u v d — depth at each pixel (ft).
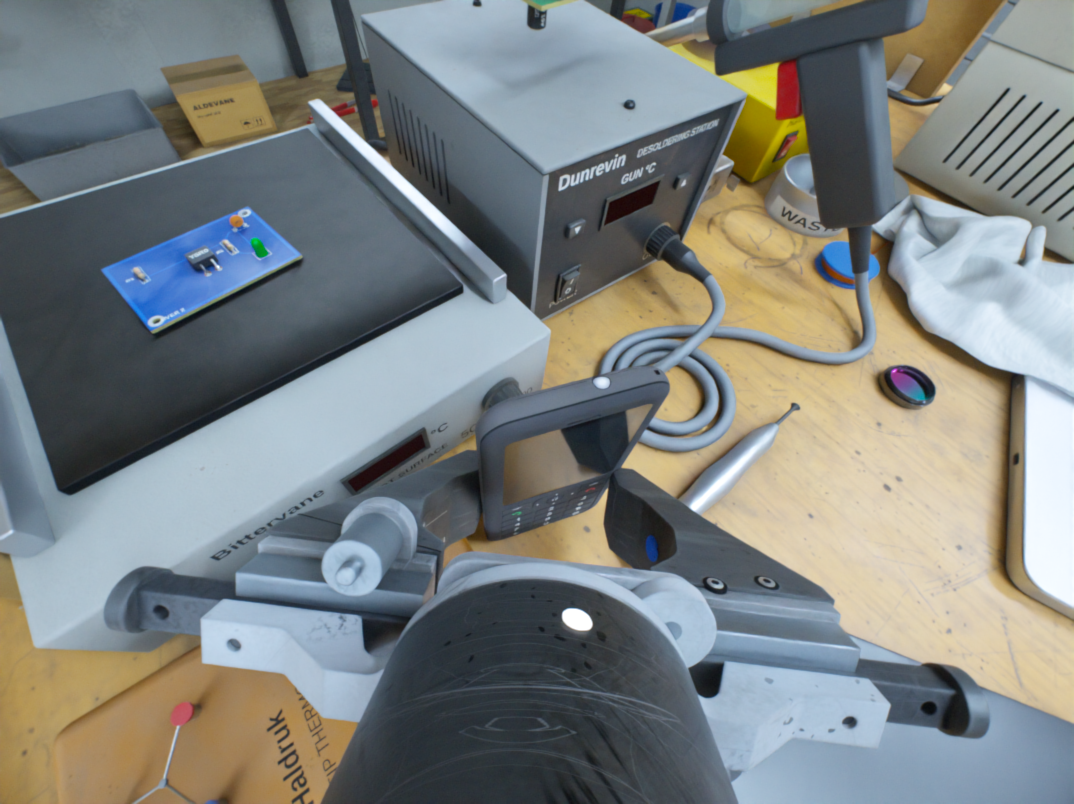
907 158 1.343
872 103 0.793
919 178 1.346
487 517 0.570
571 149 0.641
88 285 0.654
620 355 0.927
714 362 0.905
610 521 0.541
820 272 1.110
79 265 0.673
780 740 0.271
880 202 0.862
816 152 0.888
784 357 0.958
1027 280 0.974
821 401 0.904
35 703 0.561
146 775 0.452
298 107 5.406
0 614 0.608
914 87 1.703
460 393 0.645
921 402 0.893
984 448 0.873
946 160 1.408
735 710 0.256
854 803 0.545
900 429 0.882
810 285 1.087
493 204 0.769
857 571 0.727
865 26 0.747
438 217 0.744
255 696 0.493
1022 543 0.741
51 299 0.635
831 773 0.559
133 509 0.512
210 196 0.778
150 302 0.634
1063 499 0.788
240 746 0.469
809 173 1.264
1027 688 0.655
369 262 0.722
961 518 0.791
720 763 0.182
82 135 4.614
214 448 0.558
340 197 0.803
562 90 0.732
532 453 0.421
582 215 0.759
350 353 0.649
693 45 1.252
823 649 0.297
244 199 0.780
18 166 3.864
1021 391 0.924
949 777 0.571
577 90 0.736
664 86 0.768
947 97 1.213
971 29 1.522
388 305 0.677
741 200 1.253
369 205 0.797
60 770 0.451
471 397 0.677
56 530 0.494
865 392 0.925
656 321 0.985
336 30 5.905
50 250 0.684
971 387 0.954
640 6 8.265
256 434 0.572
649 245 0.967
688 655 0.259
